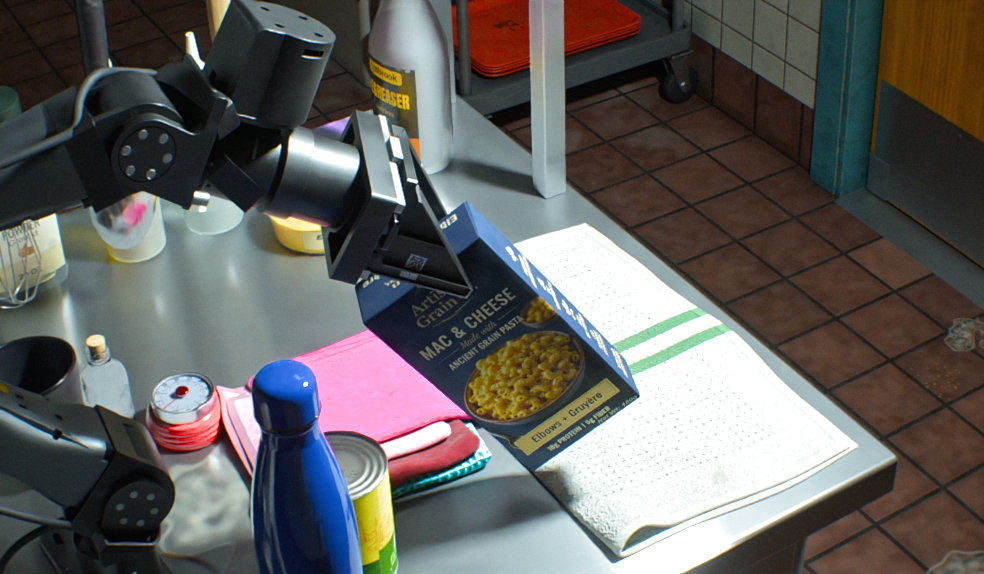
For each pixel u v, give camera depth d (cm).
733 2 341.6
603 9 359.4
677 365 139.3
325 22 382.4
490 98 331.0
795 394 135.4
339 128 175.2
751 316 298.3
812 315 297.9
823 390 280.2
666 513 124.2
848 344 290.4
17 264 148.4
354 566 105.9
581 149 348.2
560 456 130.4
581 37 348.4
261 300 150.0
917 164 313.7
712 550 121.9
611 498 124.8
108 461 108.8
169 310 149.2
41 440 105.7
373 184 103.2
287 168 102.8
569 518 125.4
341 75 379.3
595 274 150.5
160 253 156.9
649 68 377.3
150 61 389.9
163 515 112.0
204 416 132.7
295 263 154.7
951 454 265.0
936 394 277.9
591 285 149.2
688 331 143.0
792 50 329.2
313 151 103.8
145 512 111.2
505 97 333.0
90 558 113.4
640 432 132.4
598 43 351.3
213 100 97.4
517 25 353.6
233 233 159.3
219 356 143.3
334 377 135.7
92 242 158.9
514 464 130.7
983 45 285.5
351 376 135.8
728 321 145.1
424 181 111.4
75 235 160.1
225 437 134.3
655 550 122.1
